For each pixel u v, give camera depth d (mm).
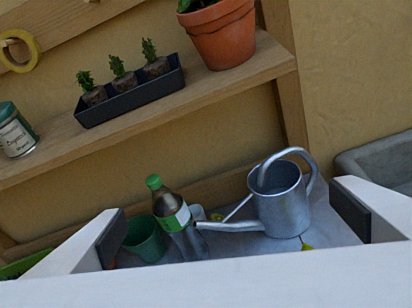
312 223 656
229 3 416
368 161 760
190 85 509
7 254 875
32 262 834
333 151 788
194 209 775
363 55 635
